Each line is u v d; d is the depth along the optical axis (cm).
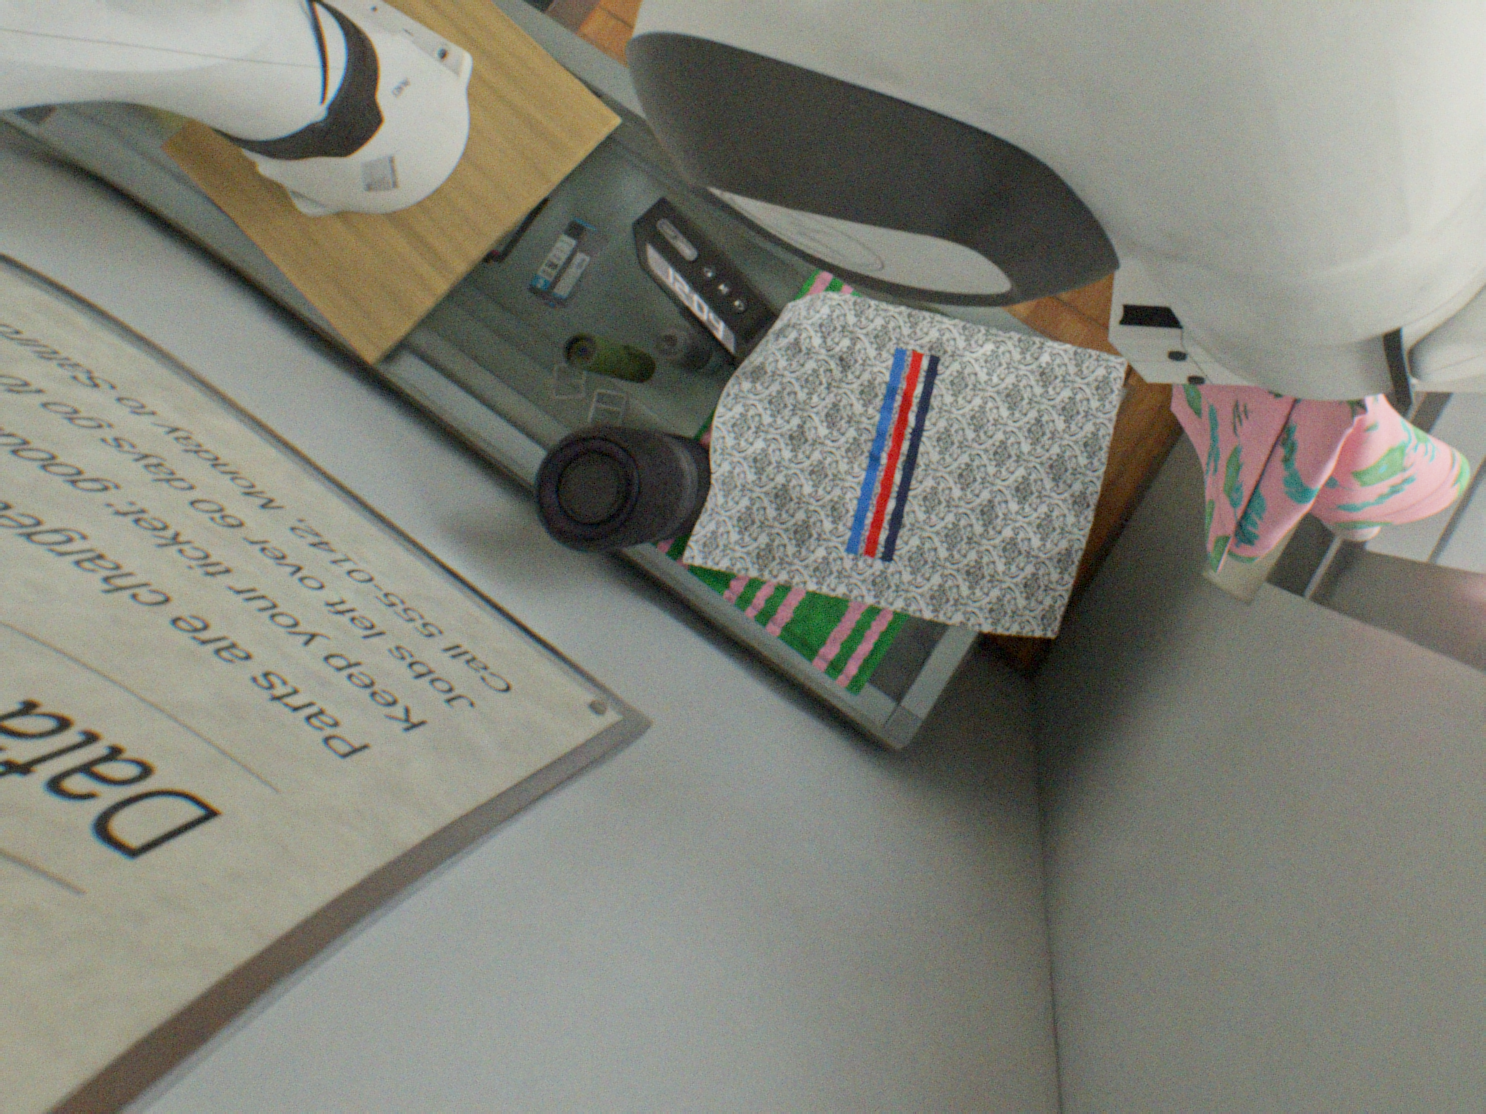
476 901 36.6
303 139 71.5
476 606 57.4
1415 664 42.0
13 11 52.3
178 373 60.9
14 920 28.8
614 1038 34.9
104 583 40.2
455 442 85.4
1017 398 80.2
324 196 81.1
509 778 43.6
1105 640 112.8
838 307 81.5
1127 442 164.9
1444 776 35.0
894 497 78.8
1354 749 42.5
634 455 64.3
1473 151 15.9
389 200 82.8
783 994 42.6
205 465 52.6
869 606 77.2
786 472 79.4
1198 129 14.1
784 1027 40.7
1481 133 15.7
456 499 73.1
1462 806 32.9
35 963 28.2
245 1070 28.6
